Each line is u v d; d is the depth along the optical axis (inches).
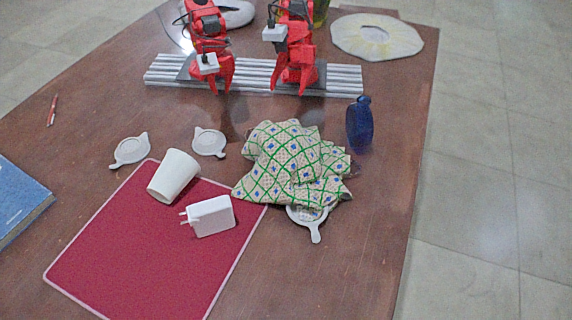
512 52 106.52
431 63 42.04
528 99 88.87
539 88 92.73
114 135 32.45
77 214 26.13
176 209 26.58
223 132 32.89
